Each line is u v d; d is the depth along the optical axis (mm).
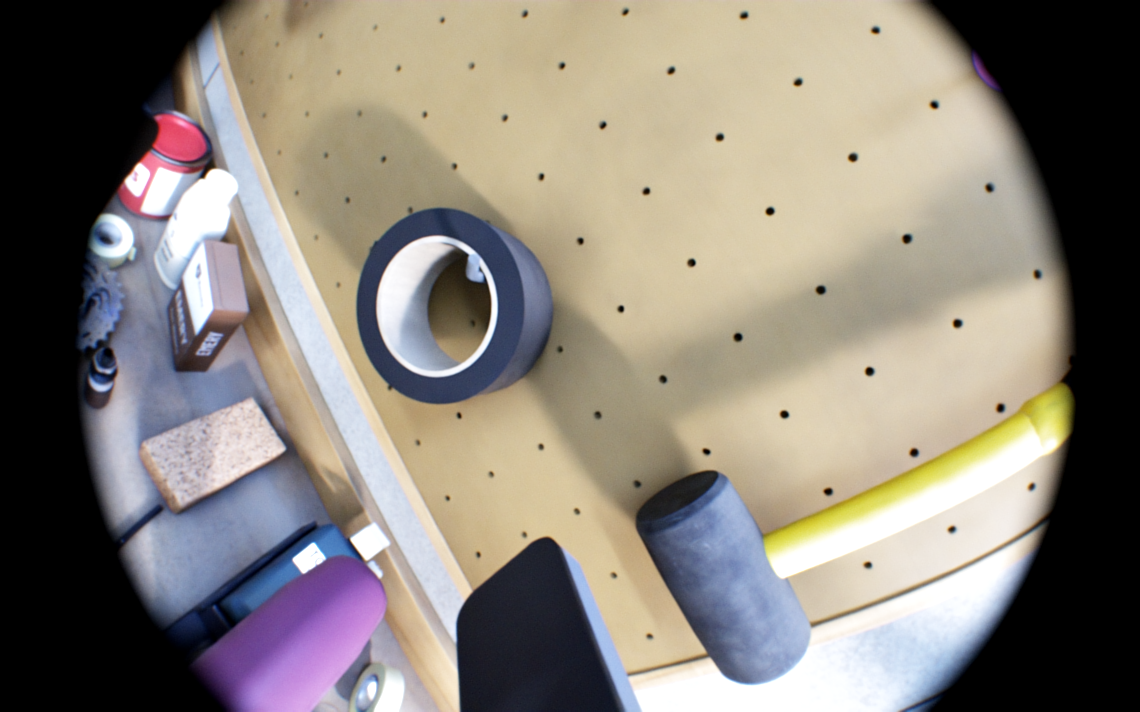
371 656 387
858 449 234
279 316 432
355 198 355
